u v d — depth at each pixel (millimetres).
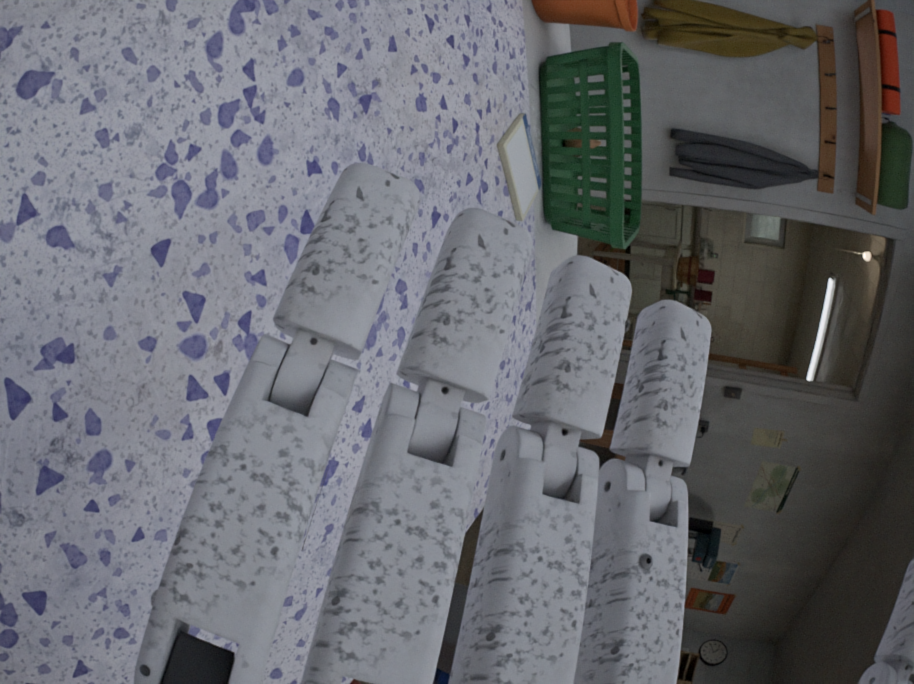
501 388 572
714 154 1970
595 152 544
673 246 4105
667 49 1930
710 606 3153
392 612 50
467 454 65
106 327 167
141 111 161
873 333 1929
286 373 63
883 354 1906
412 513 58
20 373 132
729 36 1693
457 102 388
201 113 189
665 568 65
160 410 197
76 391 156
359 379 333
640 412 78
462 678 53
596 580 68
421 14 319
